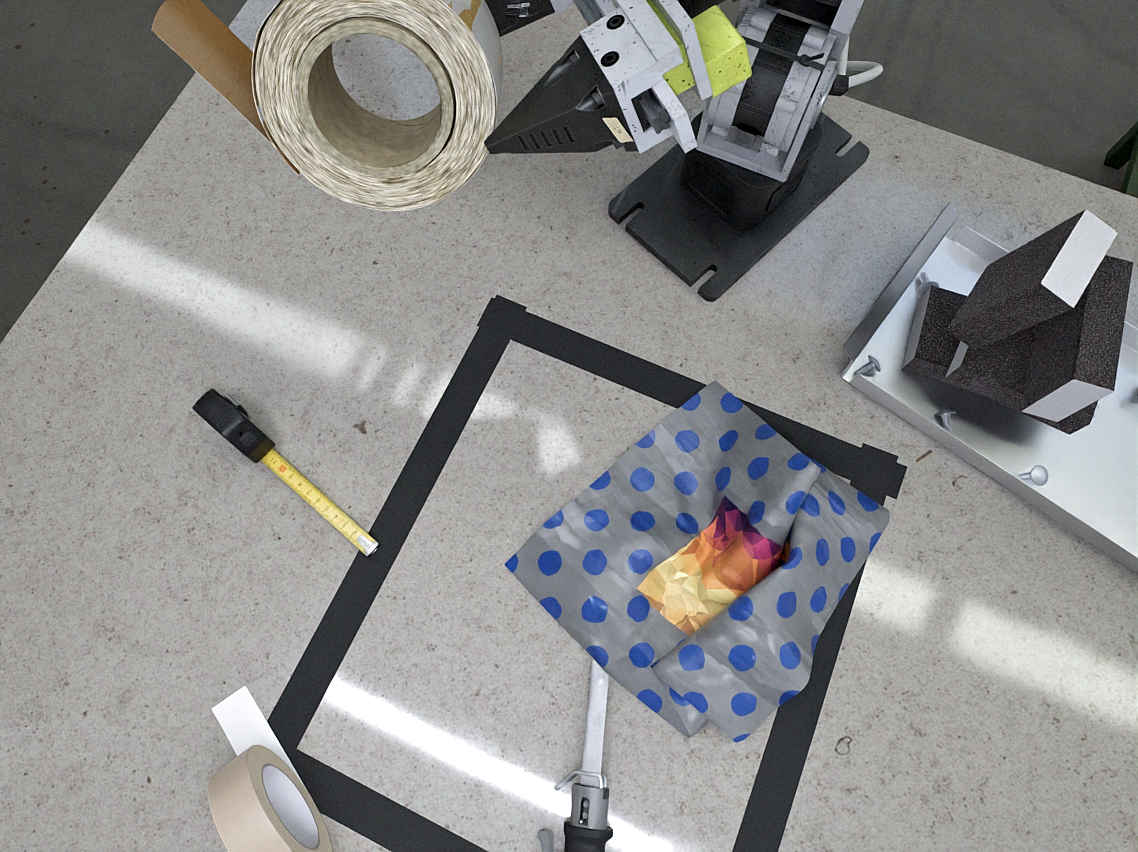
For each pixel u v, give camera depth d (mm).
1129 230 723
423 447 671
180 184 753
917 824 580
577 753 598
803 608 593
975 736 598
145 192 751
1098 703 603
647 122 366
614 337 699
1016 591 629
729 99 579
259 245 732
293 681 616
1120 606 624
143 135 1835
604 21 361
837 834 579
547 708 608
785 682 580
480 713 607
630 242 727
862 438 668
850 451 665
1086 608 624
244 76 417
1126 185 1617
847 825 581
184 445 675
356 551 646
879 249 721
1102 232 547
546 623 627
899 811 583
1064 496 650
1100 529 641
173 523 655
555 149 385
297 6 359
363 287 717
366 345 700
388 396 686
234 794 511
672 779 592
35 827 588
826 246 723
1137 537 639
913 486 655
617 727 603
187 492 663
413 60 792
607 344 697
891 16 1906
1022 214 730
